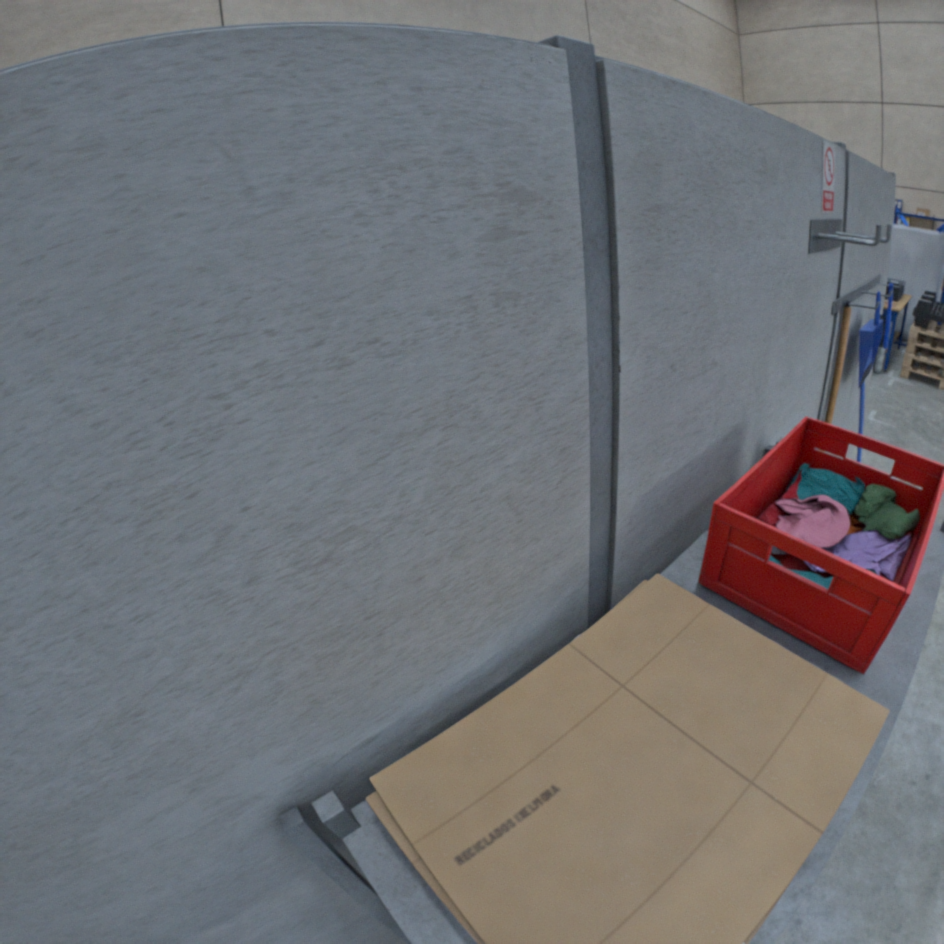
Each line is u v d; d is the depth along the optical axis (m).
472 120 0.347
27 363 0.217
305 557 0.395
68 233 0.208
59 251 0.209
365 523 0.423
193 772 0.380
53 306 0.217
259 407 0.329
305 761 0.472
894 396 3.895
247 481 0.341
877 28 6.258
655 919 0.305
